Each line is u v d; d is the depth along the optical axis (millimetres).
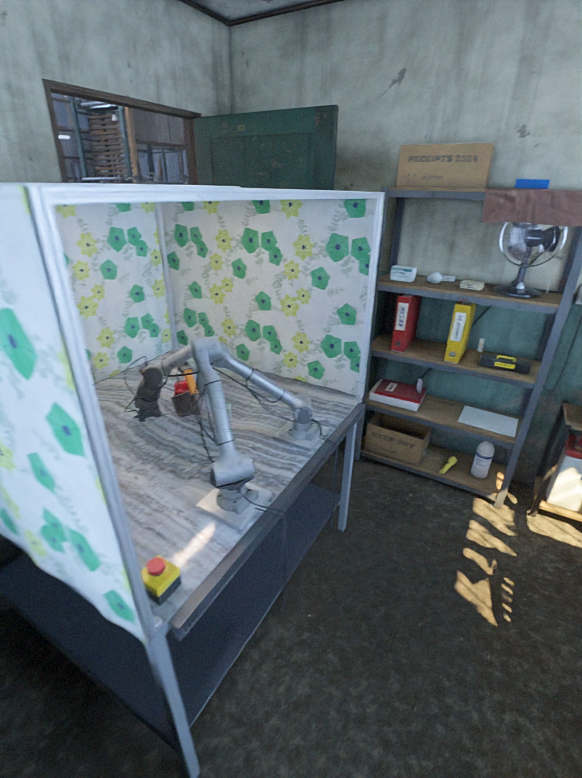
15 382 592
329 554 1937
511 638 1561
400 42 1874
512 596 1731
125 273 1816
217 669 1248
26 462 713
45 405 567
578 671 1442
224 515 1059
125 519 638
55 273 447
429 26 1791
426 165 1769
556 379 2107
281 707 1343
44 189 415
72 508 668
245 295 1830
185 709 1145
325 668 1461
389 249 2296
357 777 1172
